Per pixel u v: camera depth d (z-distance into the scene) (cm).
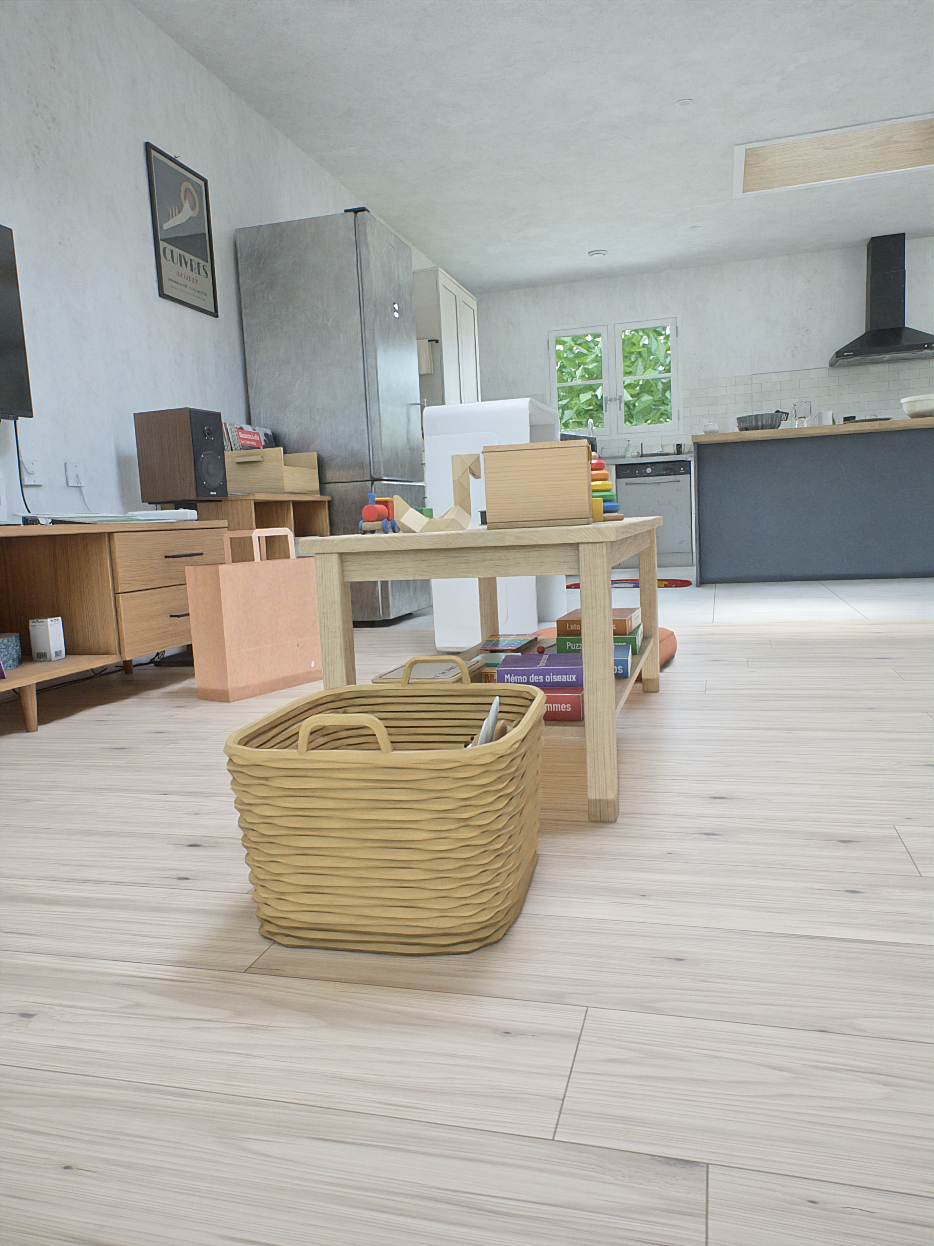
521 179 542.0
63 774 185.2
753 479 549.5
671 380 775.1
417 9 358.6
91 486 318.0
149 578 264.8
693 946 99.3
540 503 138.2
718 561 561.0
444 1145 69.9
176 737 213.3
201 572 253.8
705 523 560.2
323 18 361.8
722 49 402.4
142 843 141.3
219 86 405.9
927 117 484.8
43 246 298.3
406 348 438.4
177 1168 69.1
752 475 549.3
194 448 315.5
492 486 139.1
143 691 278.2
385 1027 86.4
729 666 270.5
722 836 131.8
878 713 202.4
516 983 93.3
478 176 533.8
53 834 148.0
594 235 658.0
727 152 518.2
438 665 169.3
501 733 119.0
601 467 175.7
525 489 138.3
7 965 103.3
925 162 556.6
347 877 99.8
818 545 544.3
